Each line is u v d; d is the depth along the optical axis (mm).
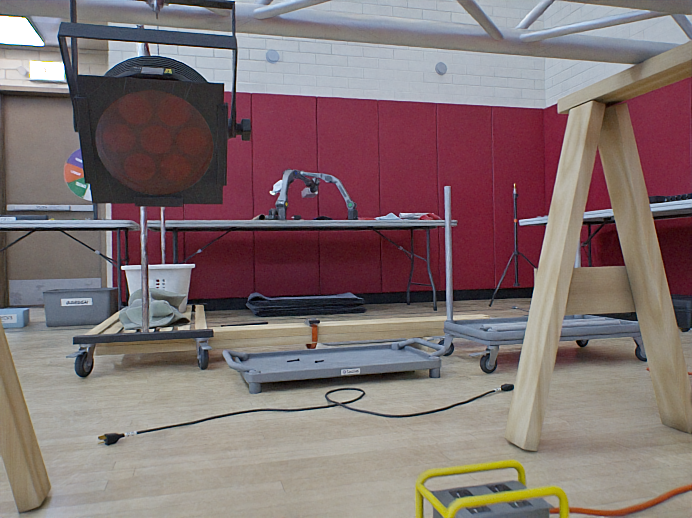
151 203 755
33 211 5766
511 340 2213
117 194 741
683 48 1112
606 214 3807
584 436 1426
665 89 4343
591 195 5175
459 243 5605
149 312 2599
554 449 1336
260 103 5117
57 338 3418
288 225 4321
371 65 5447
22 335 3588
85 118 678
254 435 1483
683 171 4196
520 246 5776
